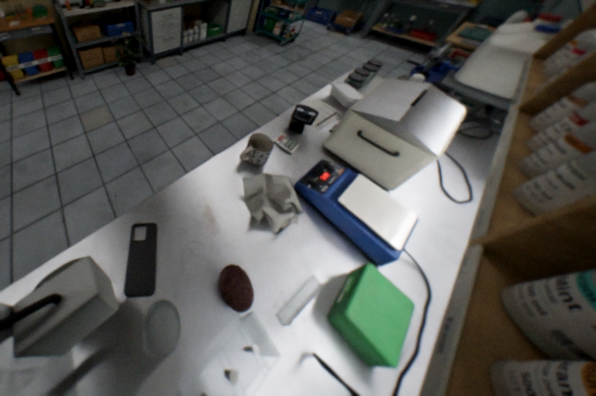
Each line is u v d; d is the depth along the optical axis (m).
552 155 0.382
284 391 0.390
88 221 1.388
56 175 1.645
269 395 0.387
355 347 0.422
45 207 1.455
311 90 2.566
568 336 0.218
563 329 0.221
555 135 0.429
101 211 1.439
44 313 0.280
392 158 0.642
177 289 0.499
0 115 2.165
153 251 0.550
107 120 2.125
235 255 0.553
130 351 0.425
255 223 0.614
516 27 1.050
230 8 3.300
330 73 2.880
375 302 0.427
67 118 2.141
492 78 0.974
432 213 0.641
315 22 4.478
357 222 0.551
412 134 0.590
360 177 0.632
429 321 0.463
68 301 0.289
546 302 0.233
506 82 0.946
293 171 0.749
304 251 0.562
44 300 0.269
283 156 0.799
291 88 2.594
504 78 0.947
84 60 2.643
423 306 0.481
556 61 0.688
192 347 0.430
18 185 1.578
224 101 2.382
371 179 0.728
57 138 1.936
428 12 3.411
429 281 0.516
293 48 3.486
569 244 0.250
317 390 0.391
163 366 0.411
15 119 2.122
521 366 0.208
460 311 0.258
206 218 0.623
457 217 0.633
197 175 0.733
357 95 1.002
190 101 2.376
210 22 3.807
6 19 2.185
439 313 0.473
